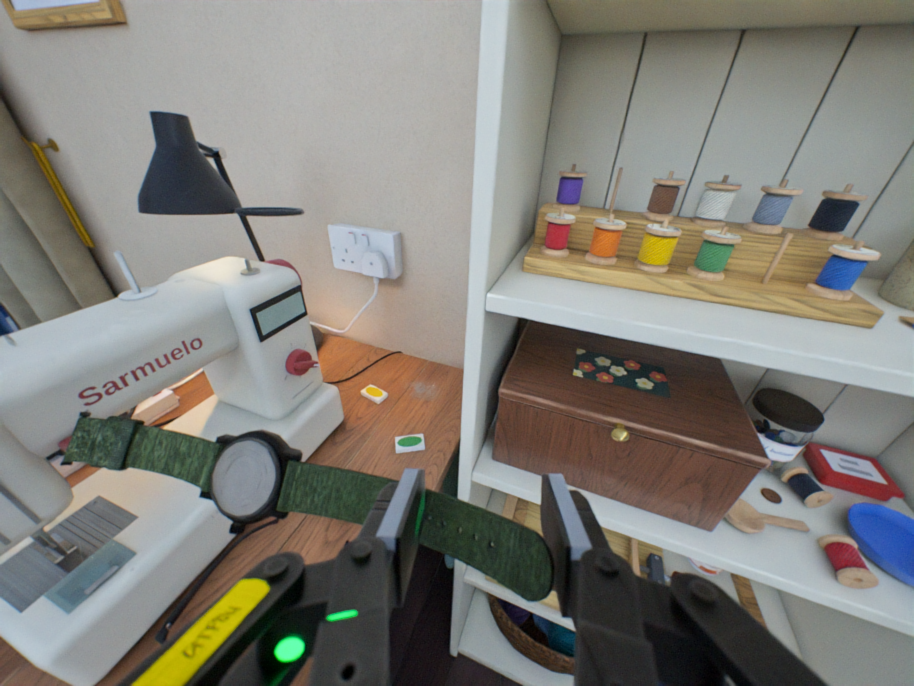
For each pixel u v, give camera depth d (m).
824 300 0.306
